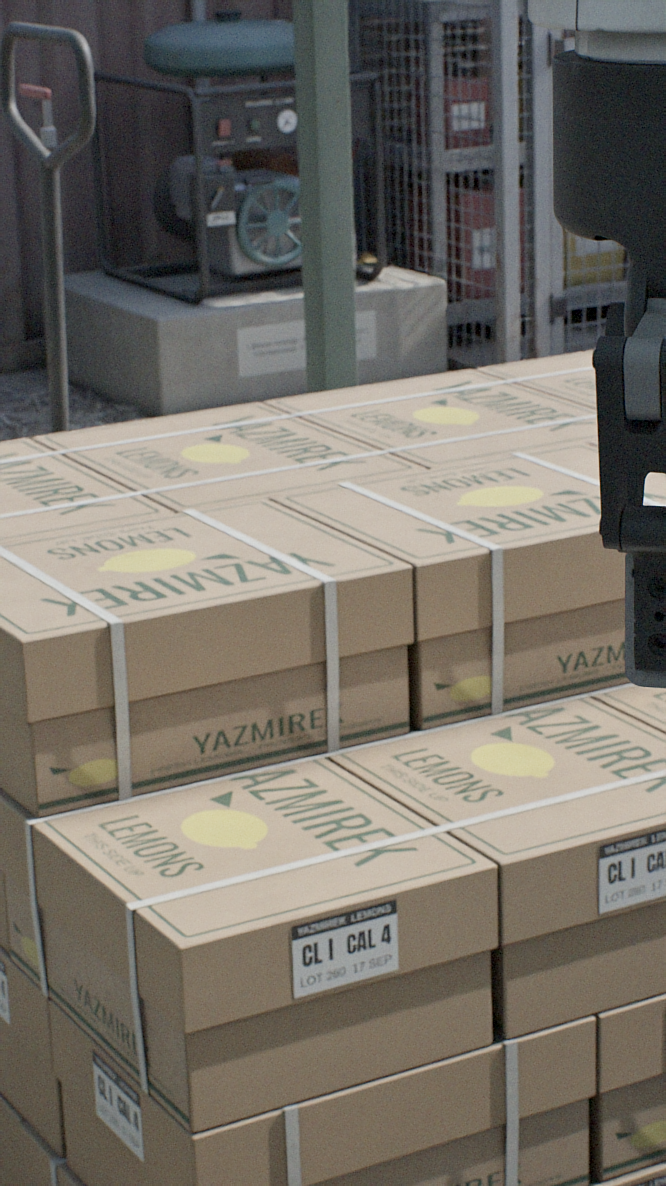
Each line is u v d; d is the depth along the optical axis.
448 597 2.455
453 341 7.537
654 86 0.650
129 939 2.121
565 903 2.219
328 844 2.225
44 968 2.341
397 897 2.128
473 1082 2.221
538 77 6.713
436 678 2.478
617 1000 2.283
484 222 7.370
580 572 2.526
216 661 2.345
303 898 2.116
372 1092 2.169
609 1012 2.281
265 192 6.818
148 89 6.764
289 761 2.419
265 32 6.734
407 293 6.914
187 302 6.777
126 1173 2.254
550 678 2.546
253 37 6.703
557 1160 2.298
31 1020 2.395
